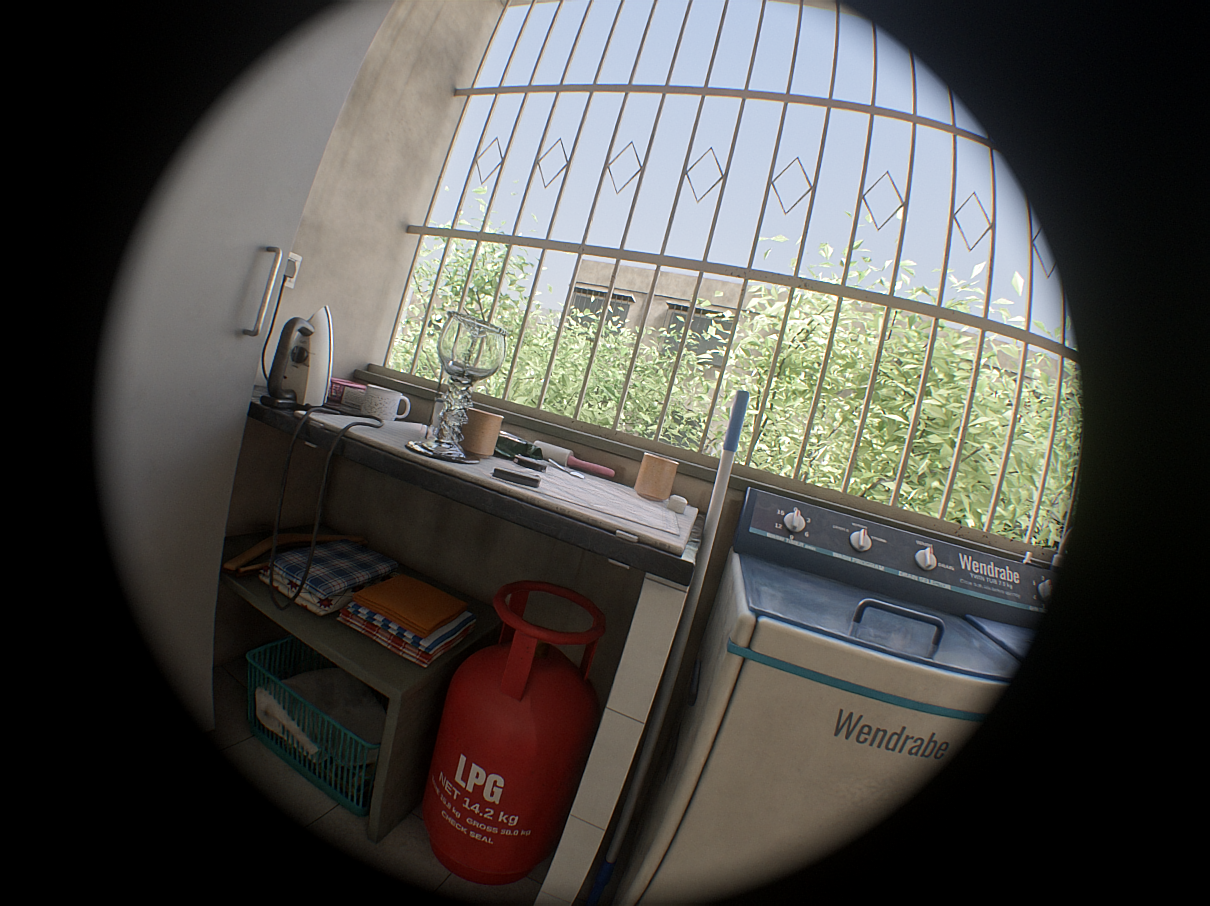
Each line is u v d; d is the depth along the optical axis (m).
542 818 0.709
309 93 0.689
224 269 0.662
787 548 0.849
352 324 1.290
